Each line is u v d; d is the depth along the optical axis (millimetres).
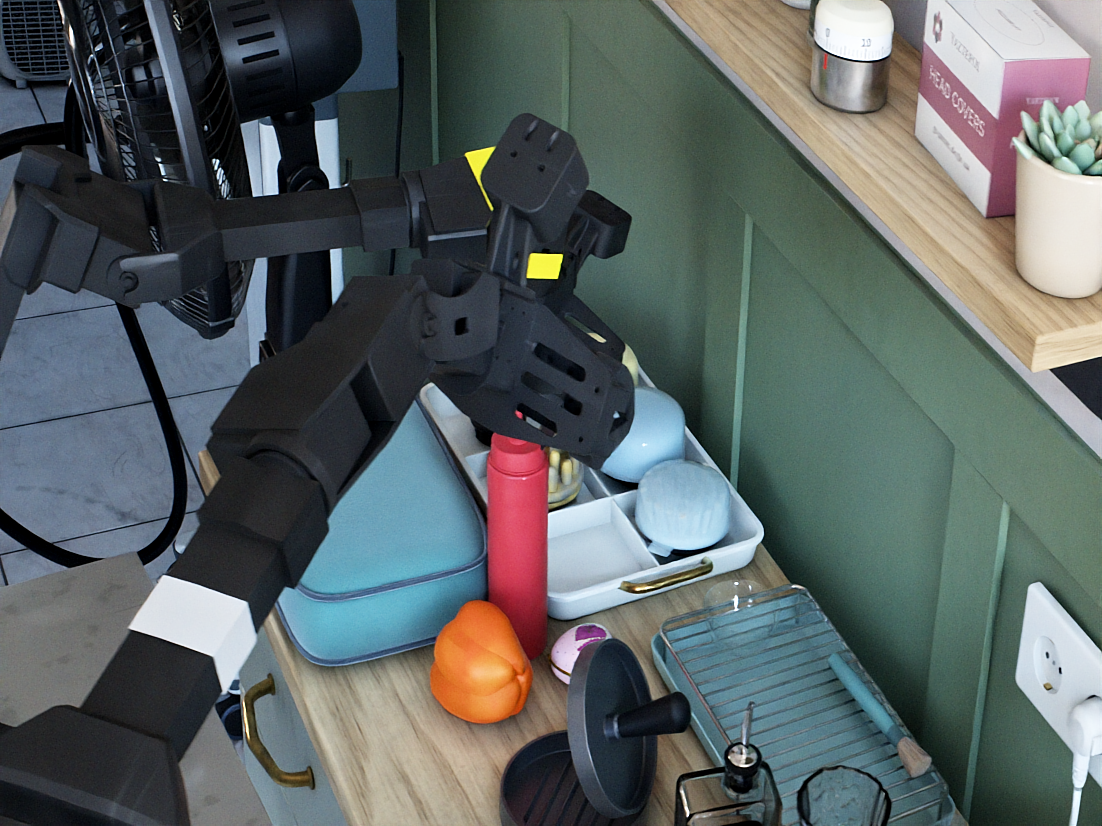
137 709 760
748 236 1785
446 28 2442
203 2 1792
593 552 1723
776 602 1690
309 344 892
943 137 1305
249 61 1841
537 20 2167
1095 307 1192
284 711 1677
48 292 3445
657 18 1870
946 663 1588
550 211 989
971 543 1522
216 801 1397
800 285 1721
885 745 1538
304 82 1887
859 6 1339
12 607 1516
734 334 1835
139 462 3105
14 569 2838
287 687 1648
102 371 3285
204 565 809
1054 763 1487
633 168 2002
